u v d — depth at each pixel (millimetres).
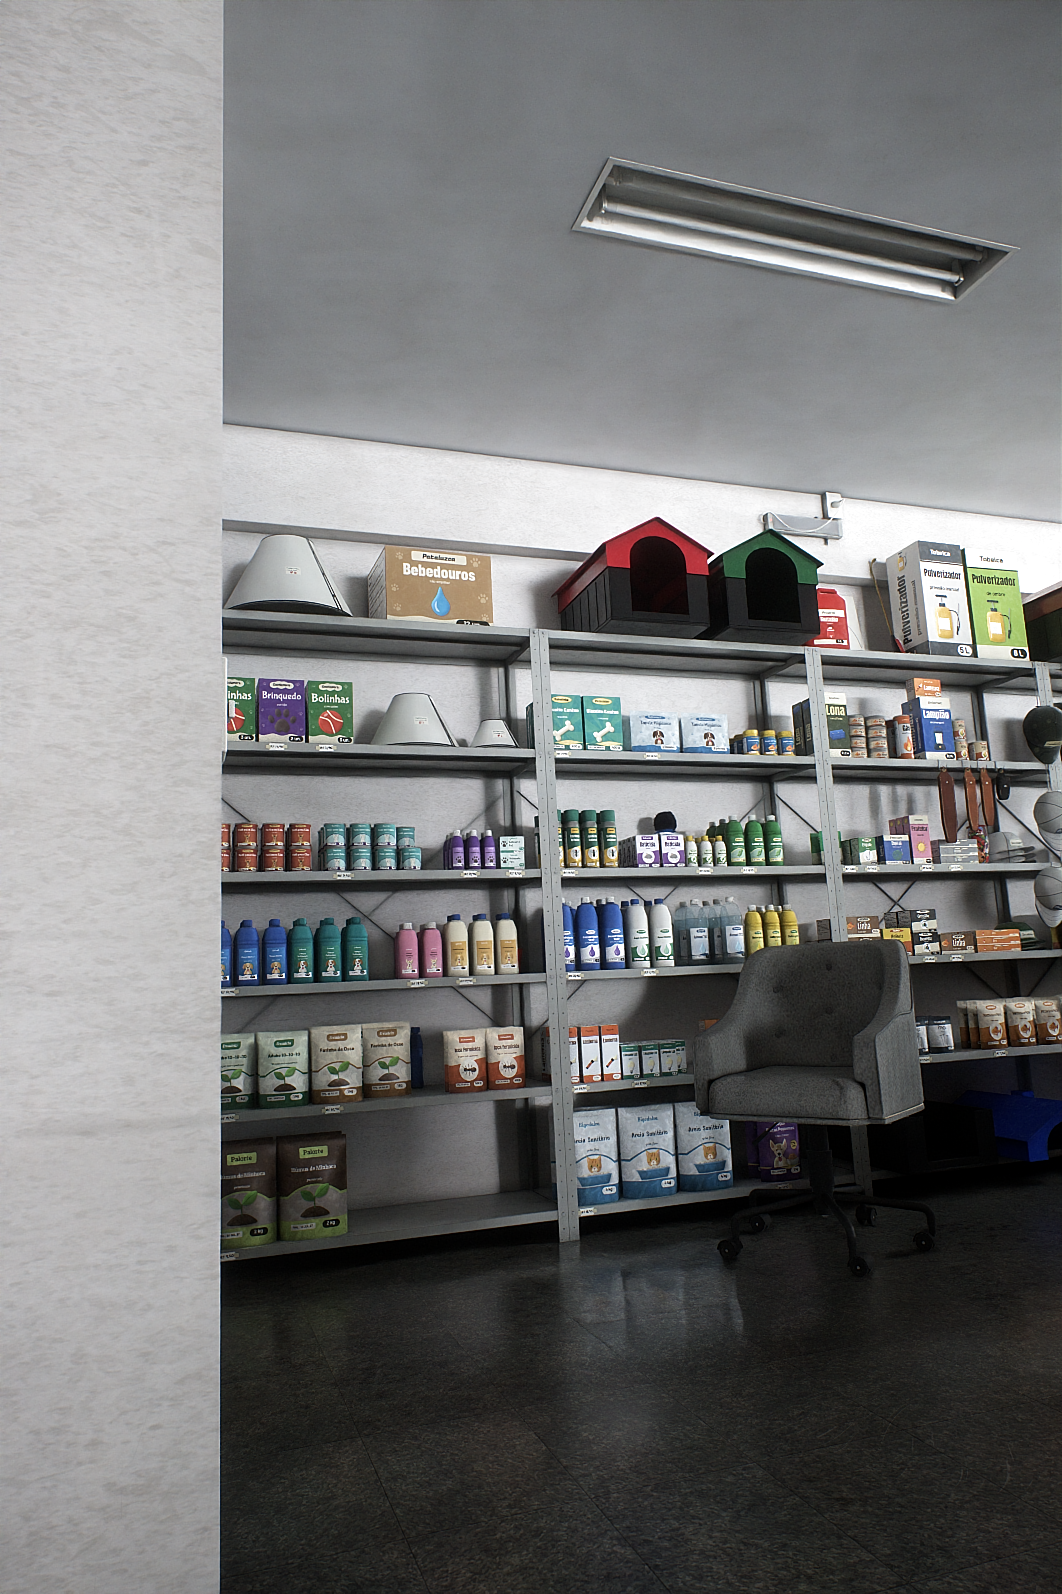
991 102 2633
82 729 746
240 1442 2057
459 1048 3538
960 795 4854
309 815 3886
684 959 4054
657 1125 3728
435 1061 3874
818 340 3600
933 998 4612
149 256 823
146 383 804
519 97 2551
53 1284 680
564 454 4299
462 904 4011
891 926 4303
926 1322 2554
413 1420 2122
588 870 3772
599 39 2404
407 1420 2123
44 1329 674
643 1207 3616
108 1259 693
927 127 2702
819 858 4268
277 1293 3062
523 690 4248
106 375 796
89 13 843
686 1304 2780
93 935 724
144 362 807
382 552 3846
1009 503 4965
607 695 4365
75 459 777
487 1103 3908
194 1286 706
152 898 740
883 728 4312
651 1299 2837
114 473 784
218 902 754
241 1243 3210
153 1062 722
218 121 862
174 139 847
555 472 4358
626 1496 1771
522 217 2953
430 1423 2103
